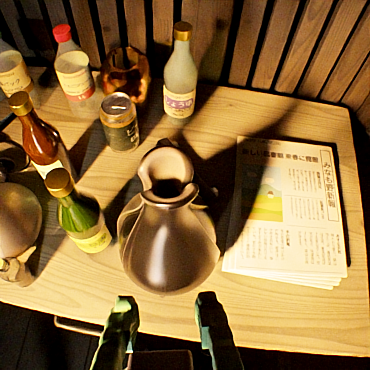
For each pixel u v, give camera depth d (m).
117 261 0.542
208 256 0.409
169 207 0.273
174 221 0.331
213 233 0.437
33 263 0.531
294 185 0.595
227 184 0.621
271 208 0.571
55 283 0.517
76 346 1.248
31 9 0.657
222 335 0.213
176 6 2.434
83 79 0.588
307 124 0.702
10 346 1.226
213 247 0.416
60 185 0.350
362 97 0.753
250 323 0.502
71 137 0.657
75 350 1.240
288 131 0.690
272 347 0.485
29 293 0.506
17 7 0.661
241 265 0.520
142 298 0.515
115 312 0.242
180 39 0.498
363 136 0.897
